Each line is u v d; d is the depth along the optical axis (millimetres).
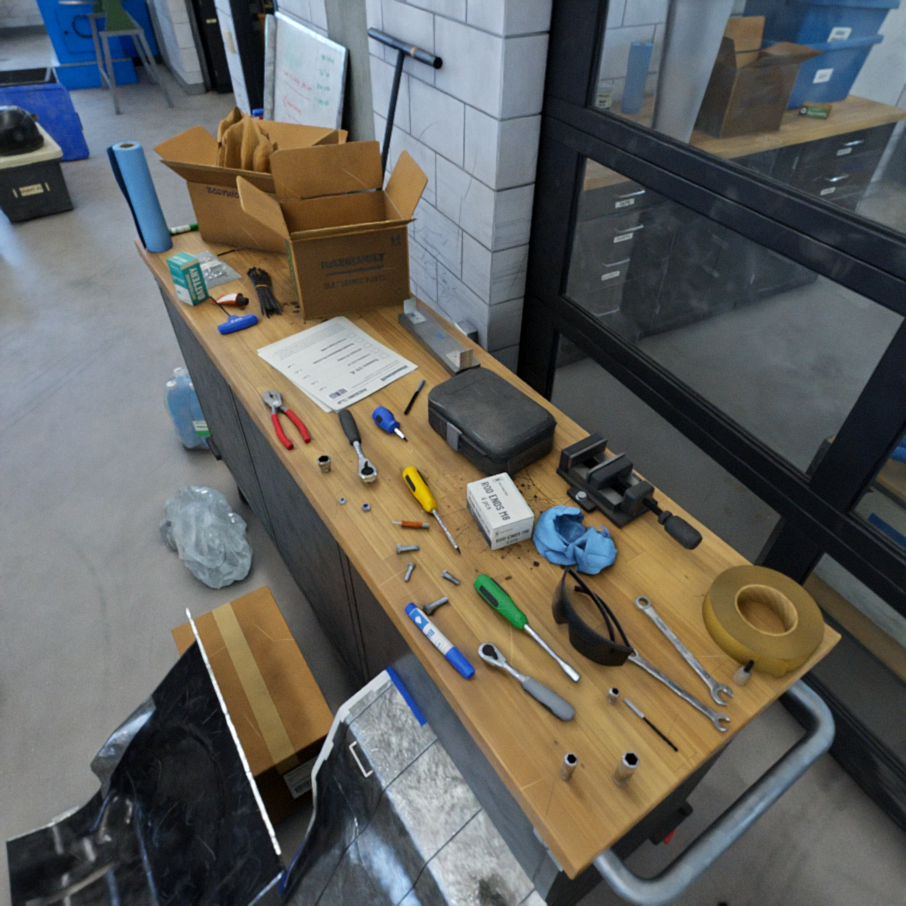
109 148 1541
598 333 1967
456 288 2386
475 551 976
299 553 1565
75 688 1806
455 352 1326
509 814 873
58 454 2509
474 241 2144
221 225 1704
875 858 1510
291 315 1474
